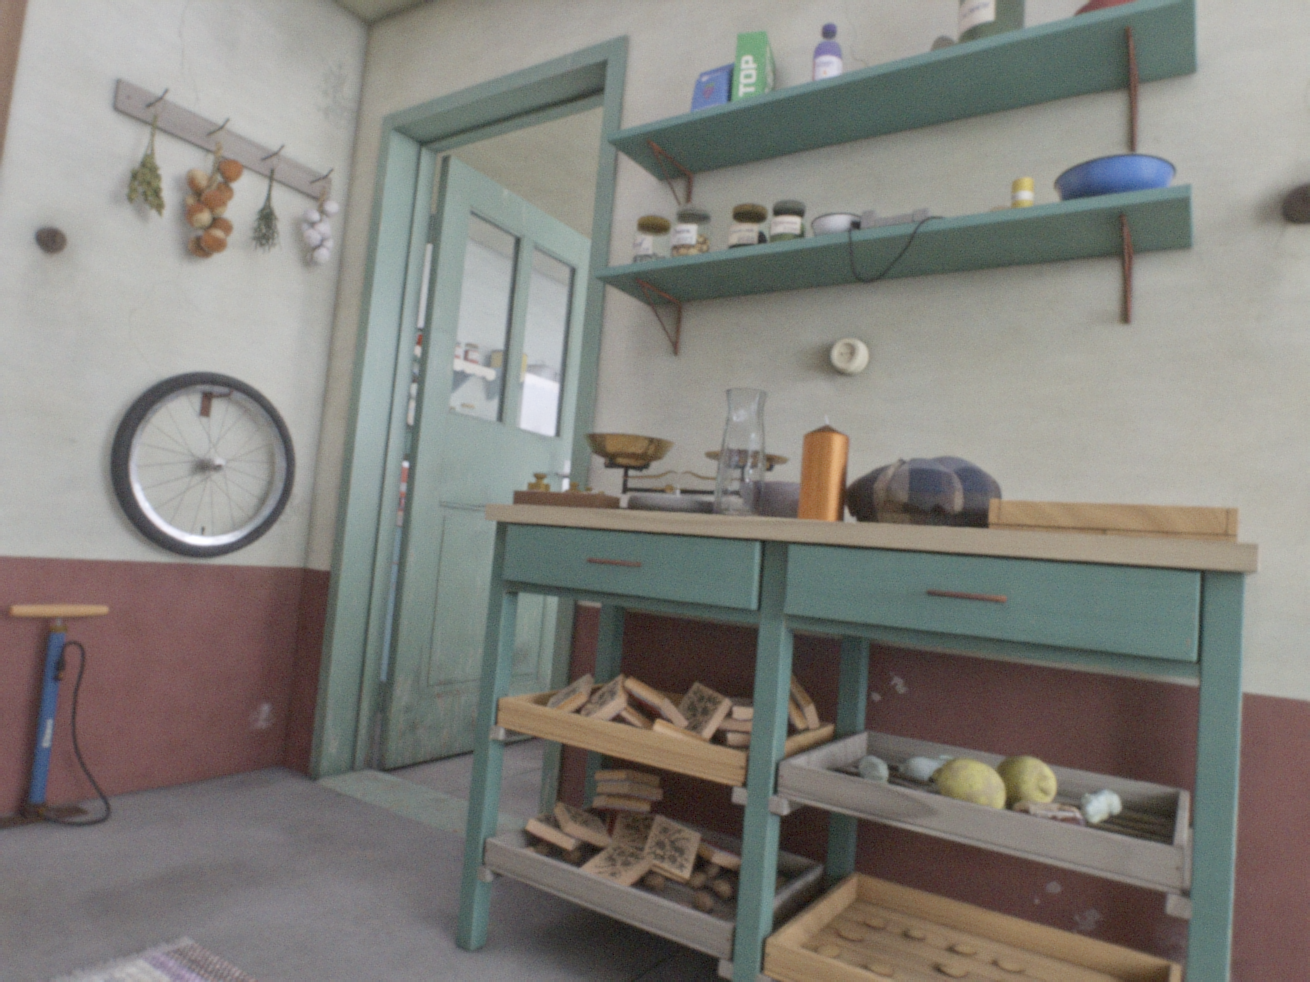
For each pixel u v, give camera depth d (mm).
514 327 2960
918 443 1560
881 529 1134
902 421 1581
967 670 1469
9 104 1872
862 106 1564
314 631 2490
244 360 2375
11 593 1918
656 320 1922
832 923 1356
